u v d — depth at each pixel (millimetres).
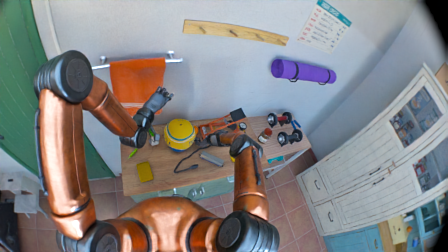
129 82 667
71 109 222
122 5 444
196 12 562
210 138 919
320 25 716
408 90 678
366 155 1146
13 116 551
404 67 867
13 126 596
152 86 732
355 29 758
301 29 732
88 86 253
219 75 896
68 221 191
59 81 184
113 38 539
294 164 2212
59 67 180
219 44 725
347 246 1280
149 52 655
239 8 585
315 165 1765
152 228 407
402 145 784
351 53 973
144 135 508
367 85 1373
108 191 1498
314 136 2280
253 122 1334
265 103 1264
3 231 587
